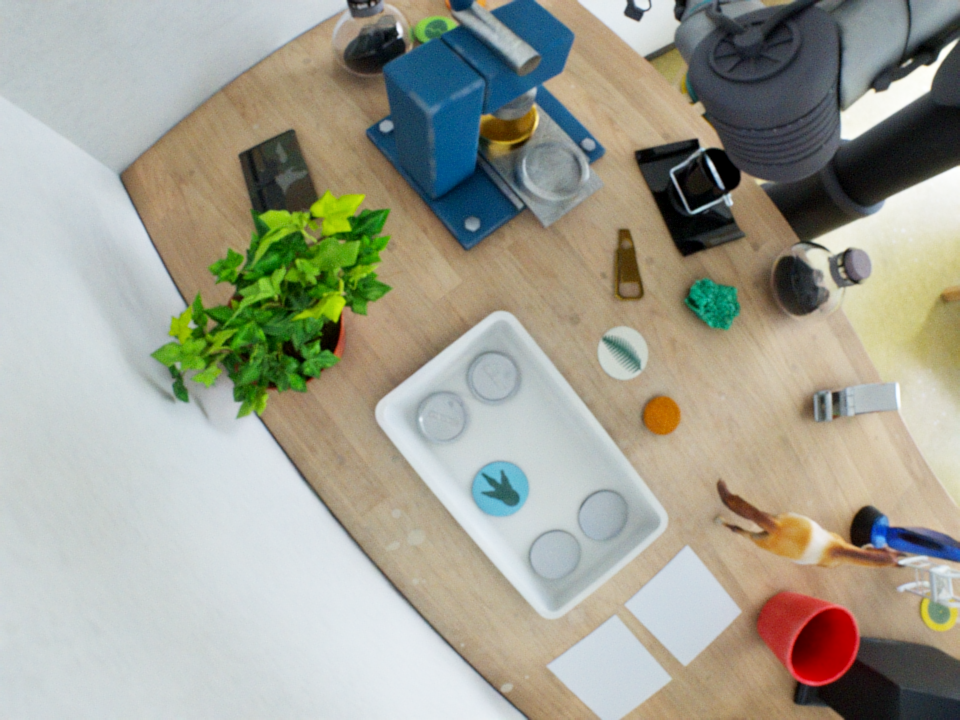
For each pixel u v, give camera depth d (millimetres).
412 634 453
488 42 344
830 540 420
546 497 523
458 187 530
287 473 487
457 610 512
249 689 201
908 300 1545
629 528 524
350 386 525
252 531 338
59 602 143
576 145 533
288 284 401
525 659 511
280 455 505
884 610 536
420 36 554
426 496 520
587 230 550
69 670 131
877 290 1538
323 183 540
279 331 352
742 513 451
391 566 513
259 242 293
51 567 149
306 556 389
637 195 557
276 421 518
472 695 444
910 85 1629
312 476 516
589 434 518
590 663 513
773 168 239
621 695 511
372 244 347
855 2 183
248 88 545
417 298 535
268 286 308
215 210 532
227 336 318
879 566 390
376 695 303
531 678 509
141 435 280
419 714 327
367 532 514
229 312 317
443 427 521
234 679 198
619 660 514
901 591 528
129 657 153
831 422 551
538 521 521
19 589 134
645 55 1479
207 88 529
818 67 177
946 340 1543
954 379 1532
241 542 312
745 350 550
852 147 449
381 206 541
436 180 474
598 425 505
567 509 524
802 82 181
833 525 541
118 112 451
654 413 526
